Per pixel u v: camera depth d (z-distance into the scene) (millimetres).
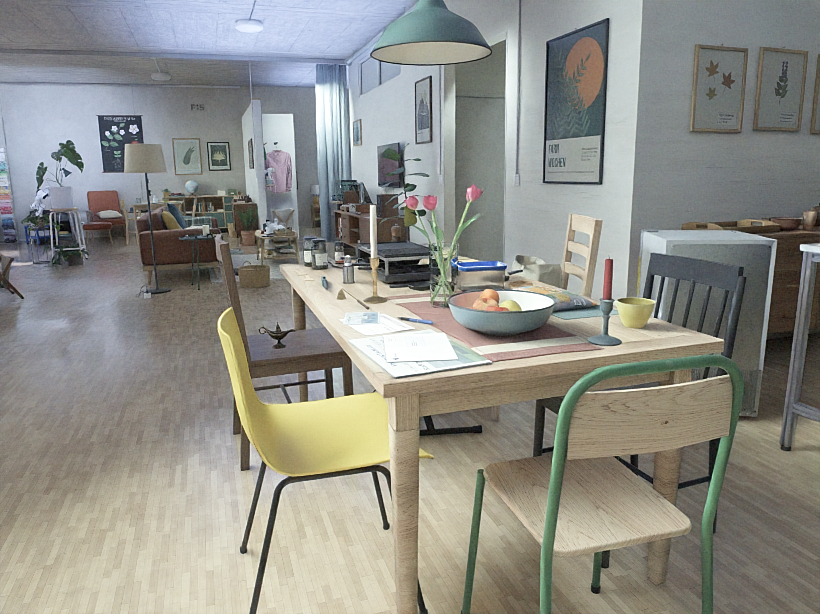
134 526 2021
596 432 1033
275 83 12331
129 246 10468
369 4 6704
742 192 3816
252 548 1897
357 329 1659
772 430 2686
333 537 1951
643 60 3401
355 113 9696
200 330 4625
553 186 4356
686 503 2110
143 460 2499
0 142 11370
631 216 3580
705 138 3643
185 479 2338
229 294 2254
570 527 1206
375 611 1613
